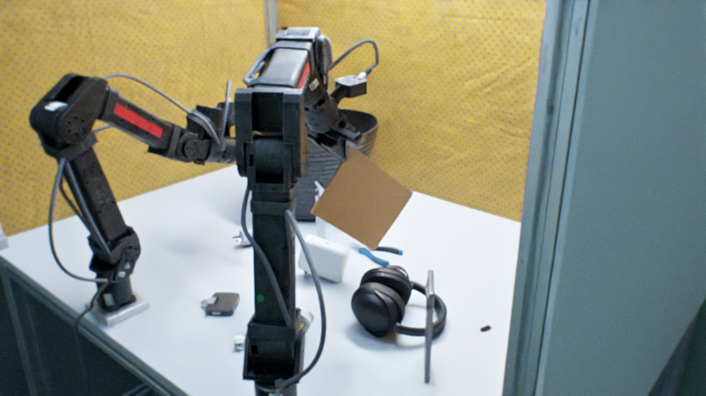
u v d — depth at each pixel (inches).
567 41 16.10
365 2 64.40
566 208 17.20
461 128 61.11
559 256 17.78
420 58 61.90
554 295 18.27
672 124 24.28
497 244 55.47
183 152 45.95
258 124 31.03
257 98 30.20
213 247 54.84
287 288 32.11
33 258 52.84
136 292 47.64
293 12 71.66
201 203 64.31
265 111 30.64
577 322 20.72
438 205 63.90
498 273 50.51
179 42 65.50
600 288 21.96
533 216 17.97
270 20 72.93
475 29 56.98
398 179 68.47
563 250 17.68
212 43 68.76
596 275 21.11
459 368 39.06
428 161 64.99
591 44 15.47
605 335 24.37
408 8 61.12
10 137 54.72
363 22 65.33
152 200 65.06
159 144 44.26
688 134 27.11
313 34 36.58
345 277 49.86
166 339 41.92
